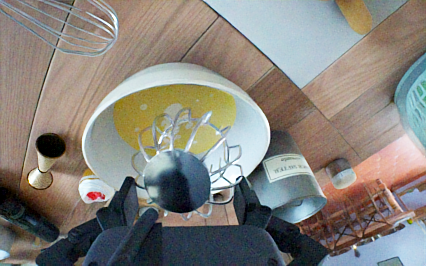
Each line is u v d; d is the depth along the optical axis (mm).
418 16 240
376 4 222
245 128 272
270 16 223
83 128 298
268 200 300
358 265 4174
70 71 229
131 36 216
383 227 2863
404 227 3472
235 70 272
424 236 3521
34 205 443
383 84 332
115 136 264
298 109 345
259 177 329
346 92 333
